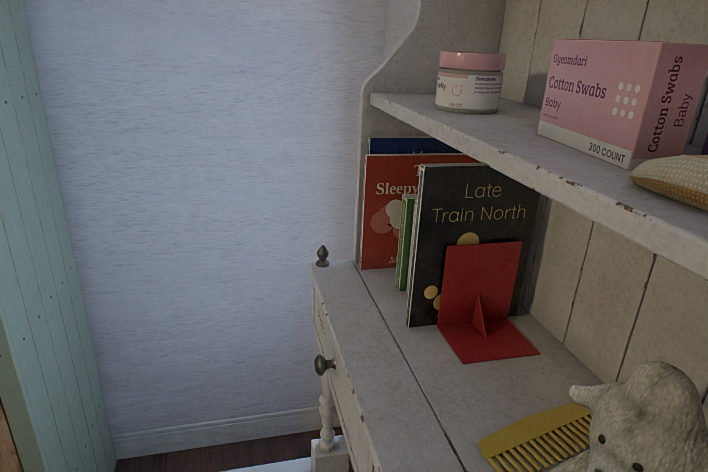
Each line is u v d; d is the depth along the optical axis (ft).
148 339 6.407
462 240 2.078
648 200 0.899
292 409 7.456
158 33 5.066
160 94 5.297
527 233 2.150
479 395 1.791
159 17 5.012
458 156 2.582
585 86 1.263
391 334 2.139
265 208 6.095
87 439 5.751
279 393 7.276
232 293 6.443
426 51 2.416
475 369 1.932
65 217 5.442
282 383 7.217
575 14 1.932
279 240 6.310
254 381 7.081
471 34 2.438
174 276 6.153
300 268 6.543
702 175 0.821
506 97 2.455
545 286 2.224
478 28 2.434
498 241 2.127
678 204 0.884
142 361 6.512
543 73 2.152
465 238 2.077
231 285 6.394
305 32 5.409
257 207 6.064
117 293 6.058
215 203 5.916
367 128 2.497
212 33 5.188
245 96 5.519
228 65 5.349
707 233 0.748
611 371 1.847
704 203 0.823
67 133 5.223
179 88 5.320
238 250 6.226
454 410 1.712
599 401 1.107
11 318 4.040
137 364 6.511
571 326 2.061
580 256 1.983
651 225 0.811
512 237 2.138
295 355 7.077
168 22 5.049
